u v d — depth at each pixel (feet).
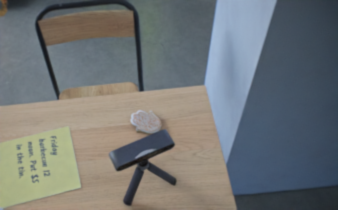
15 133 3.681
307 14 2.880
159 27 7.959
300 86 3.610
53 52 7.756
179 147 3.462
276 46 3.140
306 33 3.043
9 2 8.803
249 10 3.352
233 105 4.199
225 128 4.675
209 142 3.470
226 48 4.249
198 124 3.591
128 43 7.751
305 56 3.267
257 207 5.592
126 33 4.629
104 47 7.734
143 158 2.852
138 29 4.543
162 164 3.375
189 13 8.143
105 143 3.543
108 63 7.470
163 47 7.615
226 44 4.232
